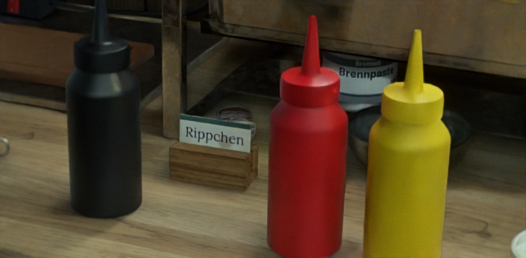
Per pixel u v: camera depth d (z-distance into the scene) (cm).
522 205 122.7
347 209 121.2
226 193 123.9
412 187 105.1
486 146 135.7
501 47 121.6
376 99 142.4
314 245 111.1
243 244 114.3
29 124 138.8
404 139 104.0
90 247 113.2
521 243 107.4
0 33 159.3
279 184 109.8
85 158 116.1
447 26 122.7
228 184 124.6
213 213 119.9
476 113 140.2
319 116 107.1
